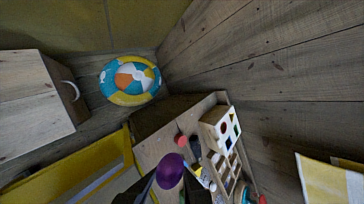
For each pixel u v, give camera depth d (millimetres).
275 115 371
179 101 646
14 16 284
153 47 966
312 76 267
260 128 433
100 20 431
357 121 231
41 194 366
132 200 78
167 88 1071
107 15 416
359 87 215
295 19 256
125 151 336
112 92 658
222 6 386
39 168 451
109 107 712
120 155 560
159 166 127
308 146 322
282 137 376
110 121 702
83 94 632
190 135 383
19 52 318
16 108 298
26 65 324
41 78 342
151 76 731
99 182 428
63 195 389
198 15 482
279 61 312
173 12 566
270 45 315
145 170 260
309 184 274
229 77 467
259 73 367
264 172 493
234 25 375
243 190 489
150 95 833
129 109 798
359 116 227
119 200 76
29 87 321
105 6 372
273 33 300
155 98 963
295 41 270
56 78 409
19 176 390
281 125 366
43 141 322
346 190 211
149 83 715
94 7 362
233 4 355
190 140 366
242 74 416
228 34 404
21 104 305
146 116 556
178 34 641
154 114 542
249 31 346
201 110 447
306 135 317
